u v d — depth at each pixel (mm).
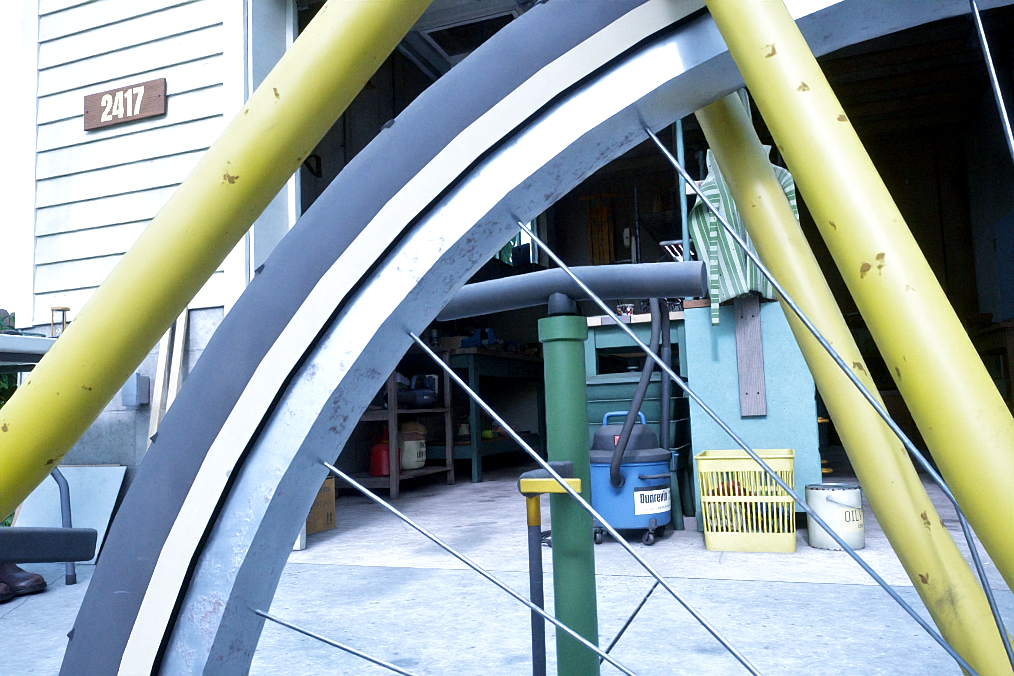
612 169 9253
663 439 2827
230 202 309
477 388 5198
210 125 2787
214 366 256
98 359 312
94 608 246
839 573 2068
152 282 309
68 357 311
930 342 162
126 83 2946
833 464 5426
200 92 2817
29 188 3070
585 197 9522
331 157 4934
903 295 167
